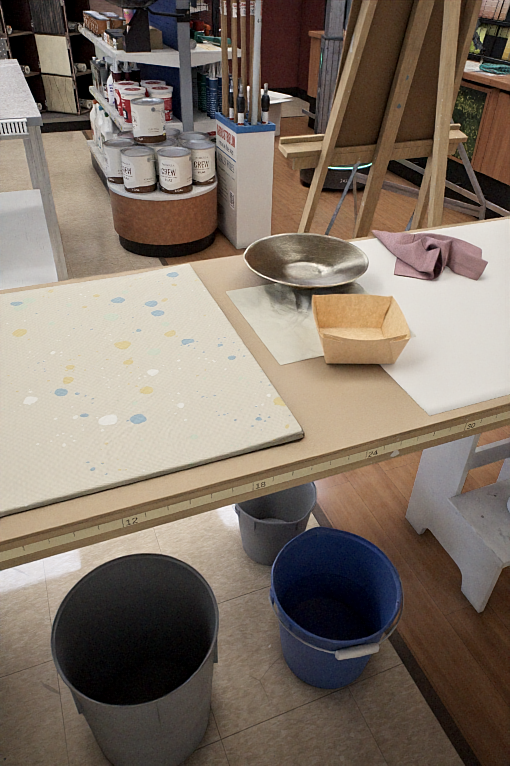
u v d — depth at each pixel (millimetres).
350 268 1019
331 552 1381
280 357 854
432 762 1201
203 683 1054
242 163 2964
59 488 633
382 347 818
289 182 4185
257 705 1284
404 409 765
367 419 747
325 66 3694
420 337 910
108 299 969
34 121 1967
